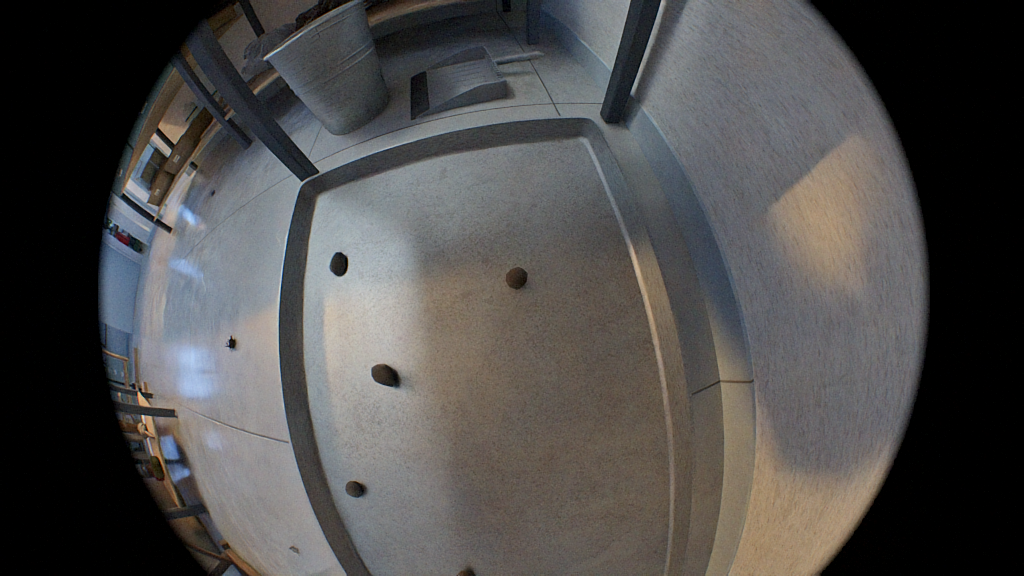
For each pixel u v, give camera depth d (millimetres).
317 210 389
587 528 253
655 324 321
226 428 272
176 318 340
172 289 372
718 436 281
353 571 191
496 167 396
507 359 320
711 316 323
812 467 93
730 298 277
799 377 156
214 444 251
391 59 557
